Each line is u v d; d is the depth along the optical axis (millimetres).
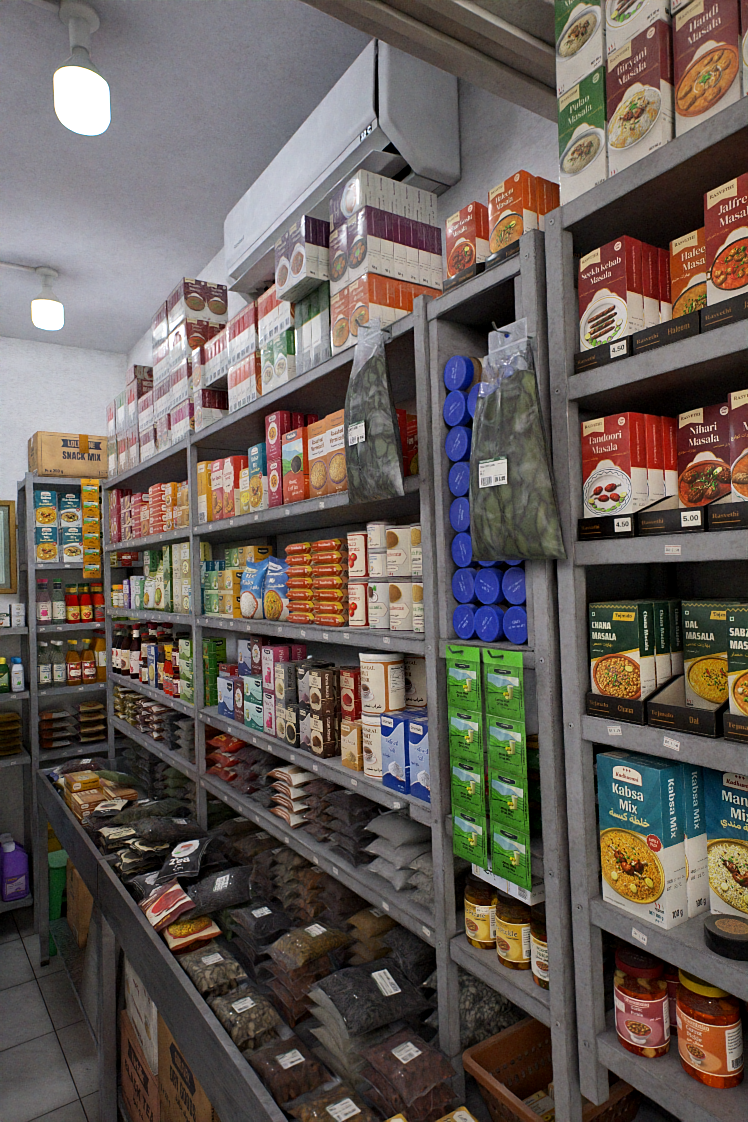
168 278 3259
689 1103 884
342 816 1625
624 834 967
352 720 1673
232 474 2142
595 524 989
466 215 1237
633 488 948
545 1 1091
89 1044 2723
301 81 2001
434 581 1294
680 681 966
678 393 1003
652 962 978
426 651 1310
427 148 1631
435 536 1299
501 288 1157
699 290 948
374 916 1648
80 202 2595
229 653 2995
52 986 3119
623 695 962
